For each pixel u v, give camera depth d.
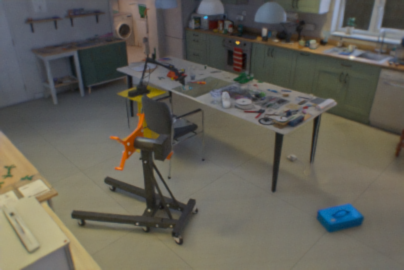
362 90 4.558
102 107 5.400
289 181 3.537
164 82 4.162
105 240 2.826
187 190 3.424
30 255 1.260
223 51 6.186
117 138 2.448
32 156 4.067
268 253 2.677
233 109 3.383
